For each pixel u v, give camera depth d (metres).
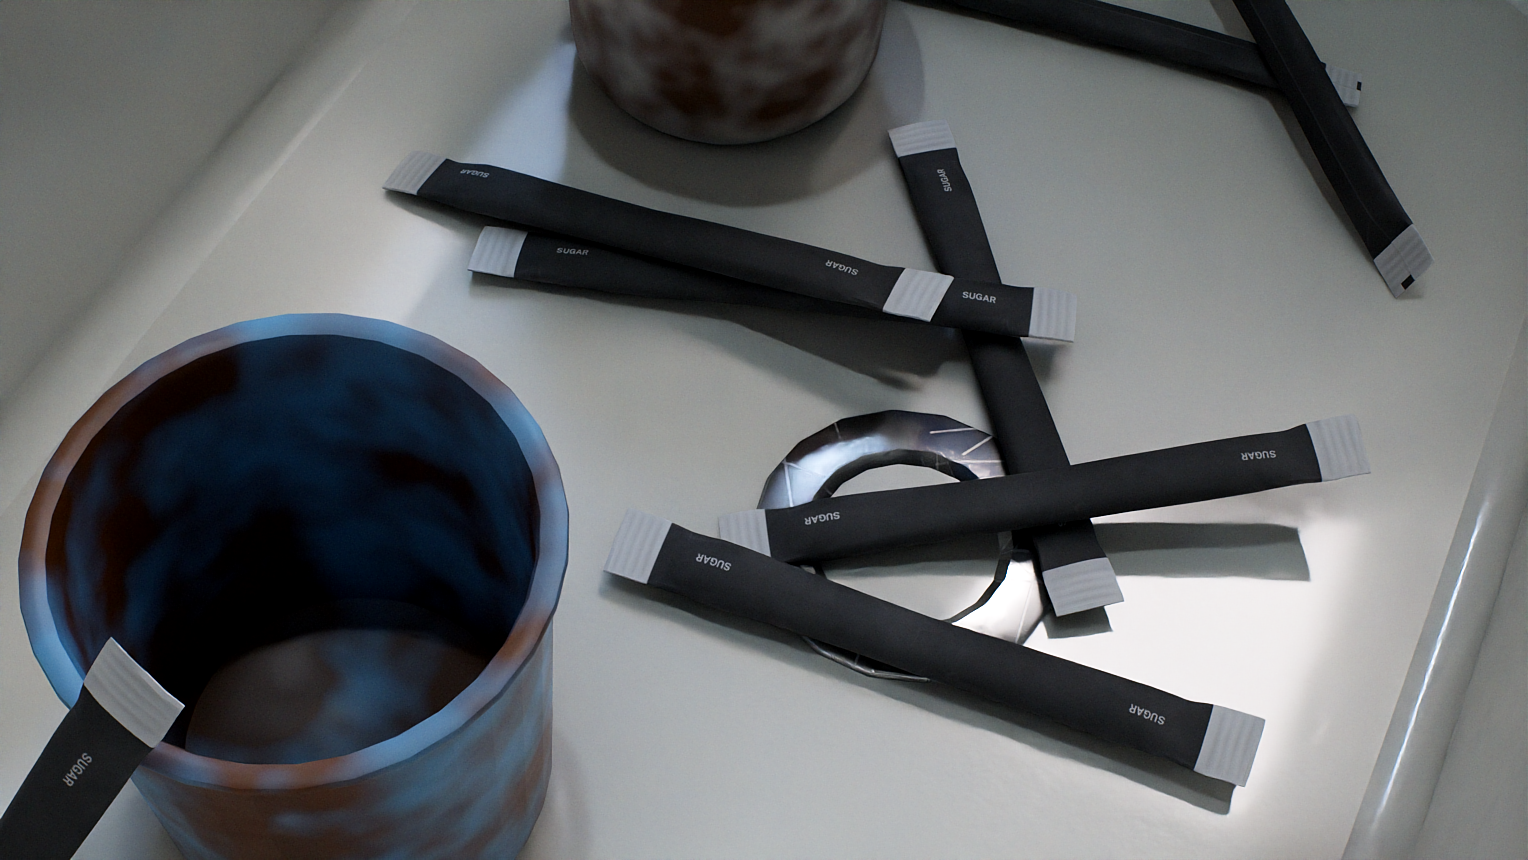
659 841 0.320
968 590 0.347
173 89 0.367
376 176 0.392
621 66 0.384
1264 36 0.405
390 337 0.279
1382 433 0.367
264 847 0.266
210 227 0.382
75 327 0.364
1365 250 0.391
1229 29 0.422
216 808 0.256
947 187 0.386
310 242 0.382
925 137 0.397
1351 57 0.419
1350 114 0.410
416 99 0.403
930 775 0.328
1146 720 0.325
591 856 0.319
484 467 0.288
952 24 0.419
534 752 0.291
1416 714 0.335
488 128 0.399
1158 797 0.327
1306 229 0.393
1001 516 0.343
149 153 0.367
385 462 0.302
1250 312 0.381
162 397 0.277
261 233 0.383
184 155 0.377
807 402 0.367
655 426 0.363
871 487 0.357
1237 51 0.410
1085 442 0.364
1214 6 0.426
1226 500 0.358
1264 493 0.359
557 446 0.360
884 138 0.401
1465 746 0.317
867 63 0.396
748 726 0.332
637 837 0.321
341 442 0.299
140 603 0.296
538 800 0.308
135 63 0.355
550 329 0.373
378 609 0.330
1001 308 0.364
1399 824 0.322
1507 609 0.332
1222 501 0.358
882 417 0.363
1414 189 0.400
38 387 0.357
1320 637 0.344
